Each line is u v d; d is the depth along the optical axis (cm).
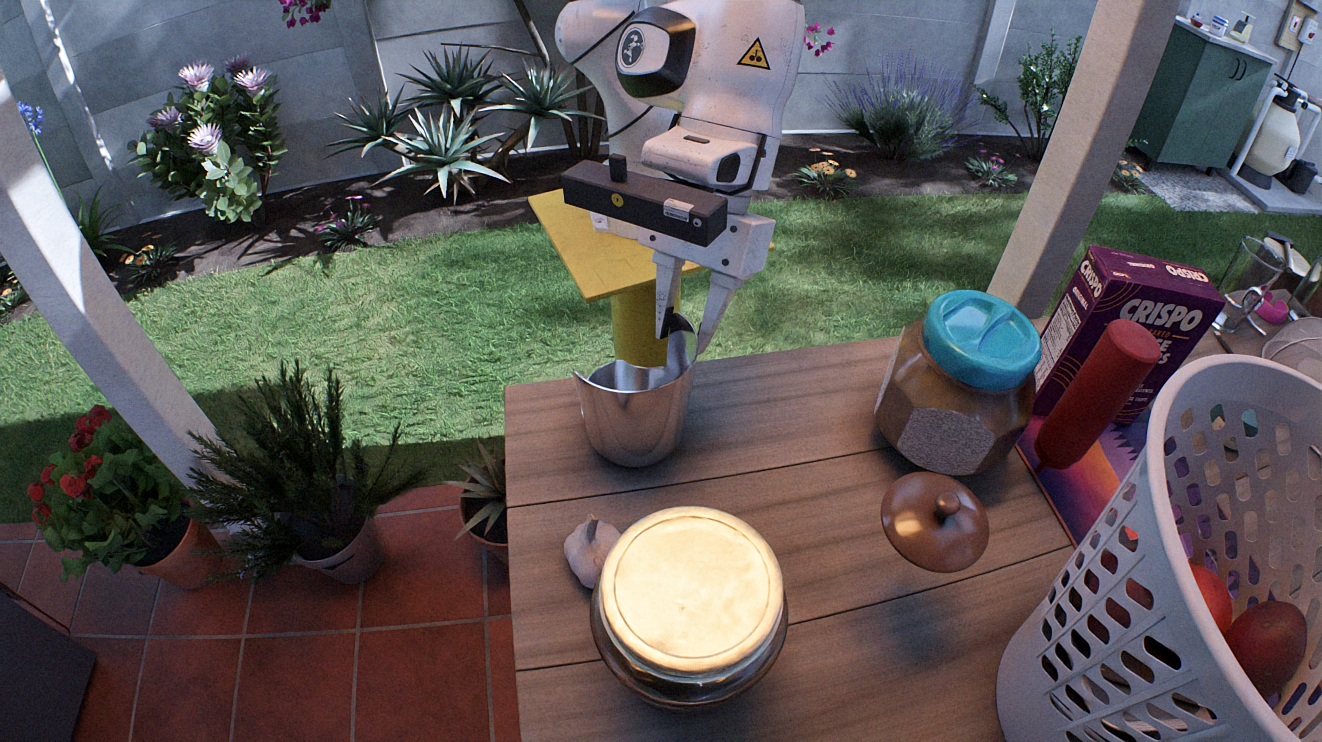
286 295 195.8
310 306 191.0
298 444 95.6
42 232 59.8
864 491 58.8
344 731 101.6
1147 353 43.0
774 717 43.8
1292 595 46.7
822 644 48.0
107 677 99.5
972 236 223.6
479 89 238.8
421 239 215.1
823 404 66.6
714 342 181.0
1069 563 37.1
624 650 33.7
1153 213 256.4
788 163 262.9
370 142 207.7
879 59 240.4
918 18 251.5
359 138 205.3
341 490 123.3
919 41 260.6
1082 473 59.6
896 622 49.2
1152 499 23.9
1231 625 32.6
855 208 236.6
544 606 50.1
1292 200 288.8
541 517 56.3
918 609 49.9
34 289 63.5
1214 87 245.9
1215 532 37.6
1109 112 79.7
